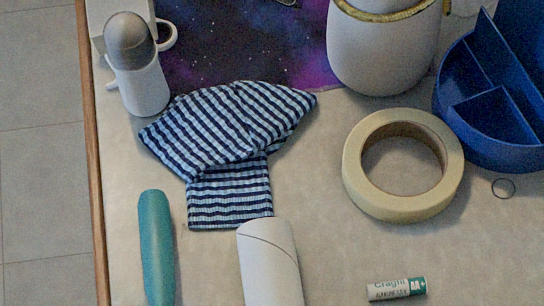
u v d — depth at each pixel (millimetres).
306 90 823
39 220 1792
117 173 797
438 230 769
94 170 798
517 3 753
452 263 758
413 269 756
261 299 703
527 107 772
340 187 787
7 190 1819
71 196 1810
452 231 769
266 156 794
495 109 796
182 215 780
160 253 734
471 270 755
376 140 799
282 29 846
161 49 836
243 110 786
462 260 758
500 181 785
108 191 790
